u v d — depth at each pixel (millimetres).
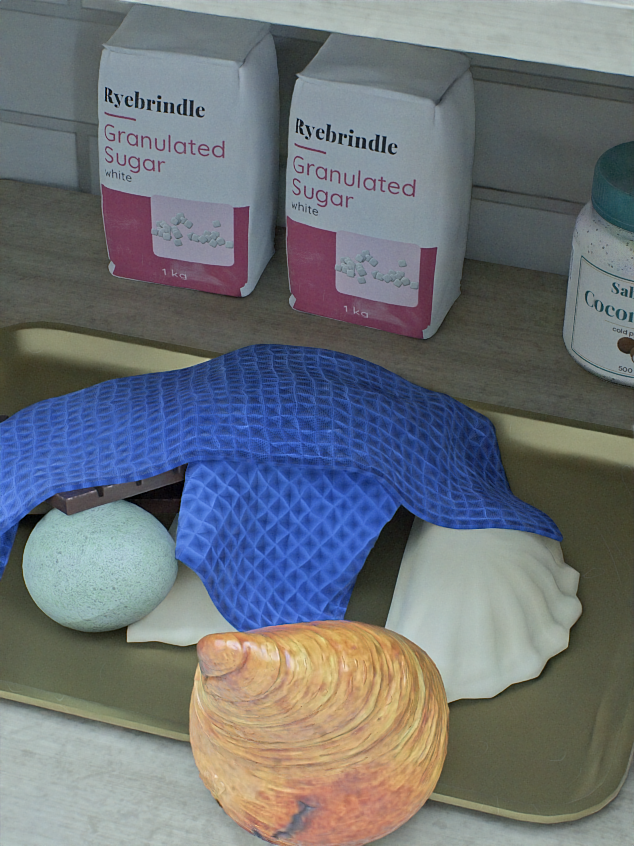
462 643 850
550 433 989
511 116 1116
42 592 848
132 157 1071
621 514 955
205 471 857
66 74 1189
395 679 728
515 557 876
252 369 927
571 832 790
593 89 1092
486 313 1104
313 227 1058
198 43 1042
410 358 1066
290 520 876
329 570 880
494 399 1036
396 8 483
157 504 898
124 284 1122
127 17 1067
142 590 835
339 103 1019
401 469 888
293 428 874
